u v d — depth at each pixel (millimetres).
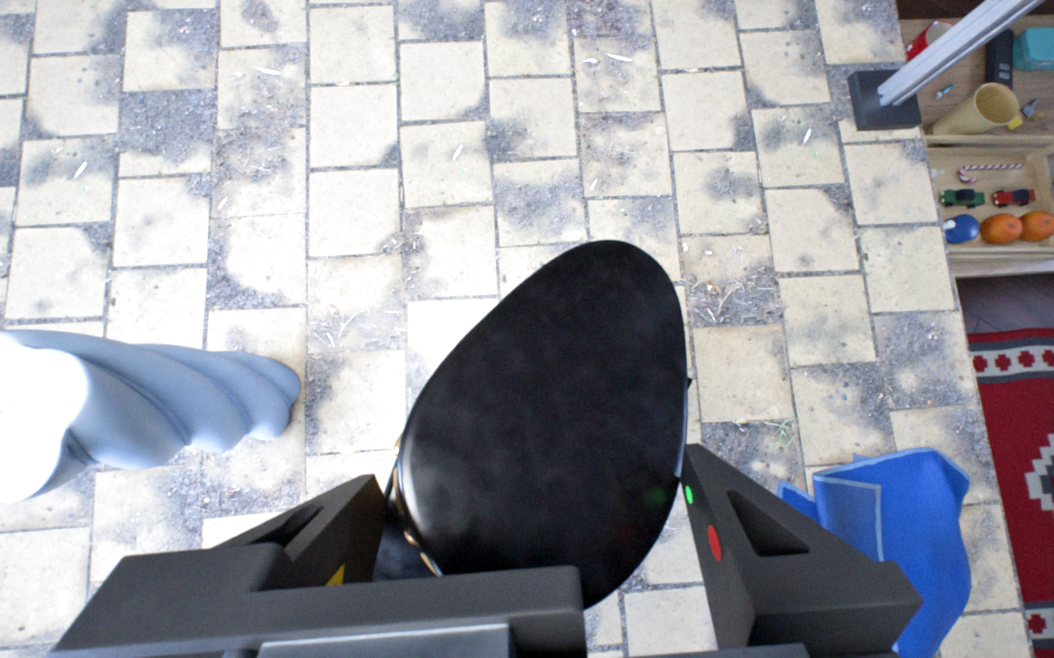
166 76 431
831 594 89
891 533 389
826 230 432
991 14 339
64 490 373
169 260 405
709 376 407
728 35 460
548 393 133
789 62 458
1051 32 984
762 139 444
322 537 100
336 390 393
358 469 384
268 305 402
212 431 284
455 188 425
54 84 426
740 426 402
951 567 378
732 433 400
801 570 94
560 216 425
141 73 430
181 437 271
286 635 71
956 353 419
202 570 81
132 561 85
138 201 412
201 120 426
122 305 397
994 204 948
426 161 428
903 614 89
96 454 214
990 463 405
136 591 79
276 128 427
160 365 245
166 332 395
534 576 74
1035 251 869
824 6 469
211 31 440
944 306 425
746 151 442
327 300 405
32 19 435
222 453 382
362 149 427
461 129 434
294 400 389
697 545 124
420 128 433
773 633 92
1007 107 884
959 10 1530
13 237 403
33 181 411
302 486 381
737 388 407
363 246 413
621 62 451
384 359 399
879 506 392
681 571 382
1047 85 1005
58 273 400
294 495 379
